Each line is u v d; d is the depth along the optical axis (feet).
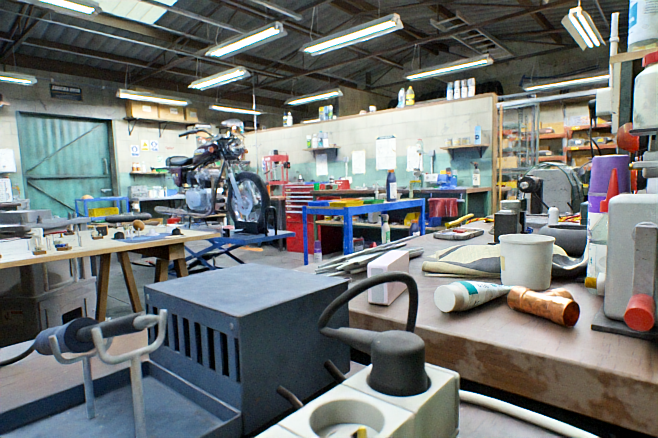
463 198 12.810
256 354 0.849
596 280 1.259
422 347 0.784
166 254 5.414
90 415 0.905
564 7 19.484
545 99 18.763
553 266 1.675
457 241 2.794
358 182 18.107
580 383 0.952
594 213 1.864
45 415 0.921
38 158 22.778
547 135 23.488
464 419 0.905
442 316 1.295
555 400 0.992
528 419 0.881
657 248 1.081
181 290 1.022
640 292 1.067
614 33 4.349
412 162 16.222
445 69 18.775
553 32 21.364
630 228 1.116
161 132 27.145
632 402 0.889
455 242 2.754
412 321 0.975
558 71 24.244
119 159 25.174
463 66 18.237
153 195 25.215
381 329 1.318
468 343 1.126
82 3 10.947
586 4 18.709
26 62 21.471
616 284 1.149
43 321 6.584
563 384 0.977
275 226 12.464
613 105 4.187
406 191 14.019
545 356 0.999
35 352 1.350
